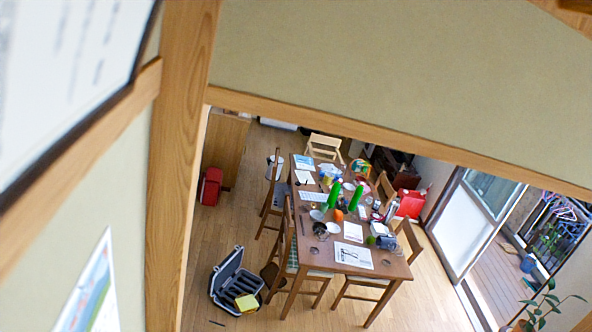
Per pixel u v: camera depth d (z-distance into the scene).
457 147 0.888
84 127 0.360
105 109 0.412
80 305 0.519
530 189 4.258
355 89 0.794
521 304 3.321
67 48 0.260
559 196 3.694
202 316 2.339
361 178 3.225
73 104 0.325
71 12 0.237
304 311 2.629
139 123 0.710
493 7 0.696
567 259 2.084
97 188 0.539
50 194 0.353
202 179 3.318
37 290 0.369
